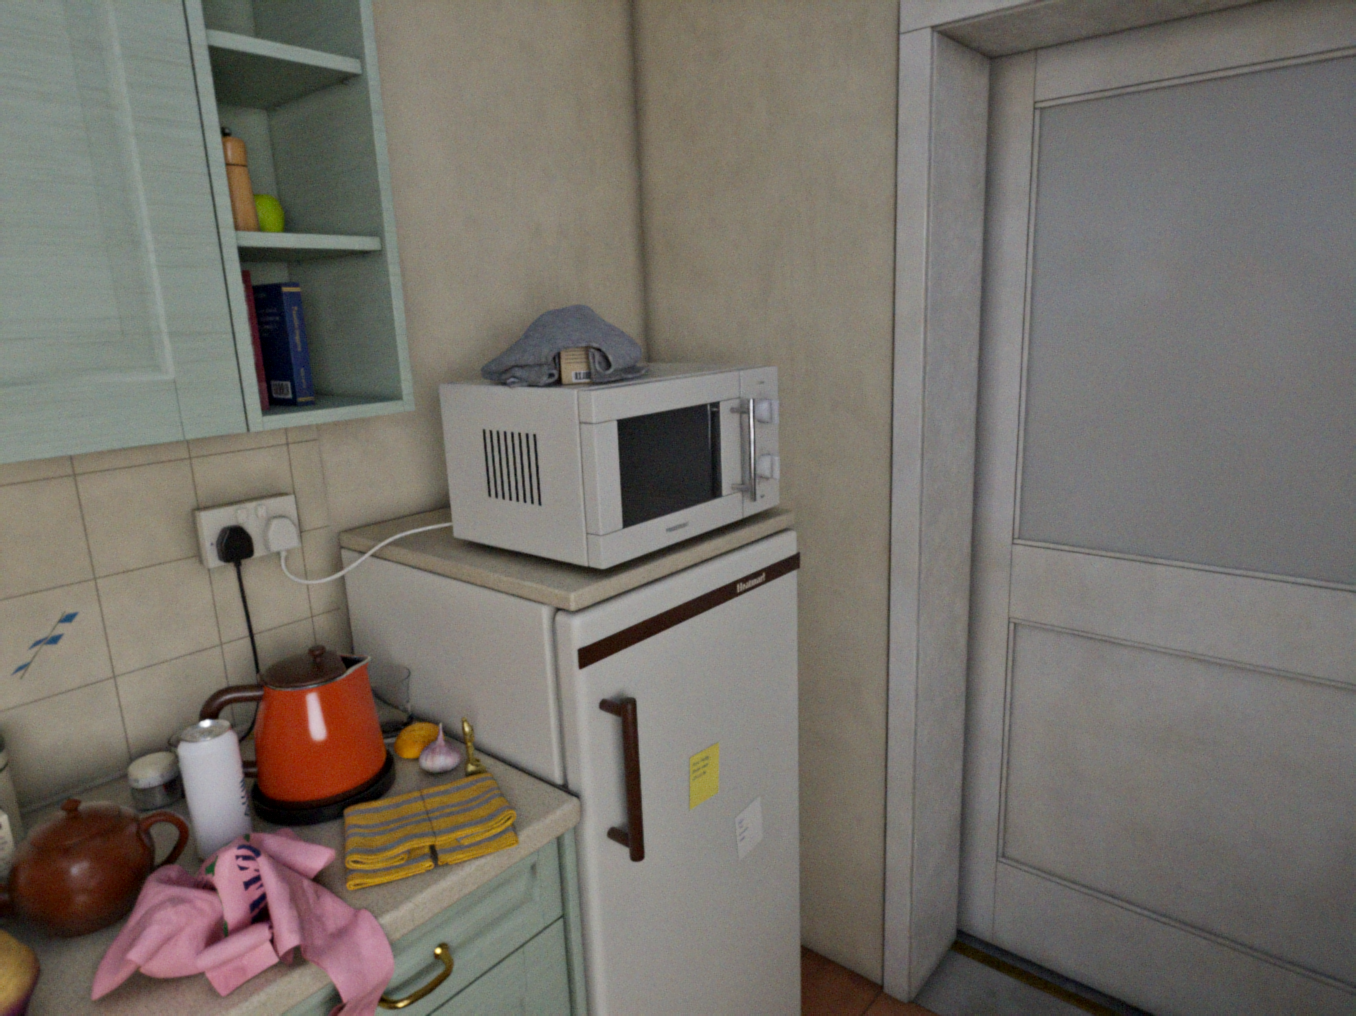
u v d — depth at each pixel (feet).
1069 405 5.826
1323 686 5.198
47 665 3.960
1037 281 5.802
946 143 5.240
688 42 6.062
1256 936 5.713
